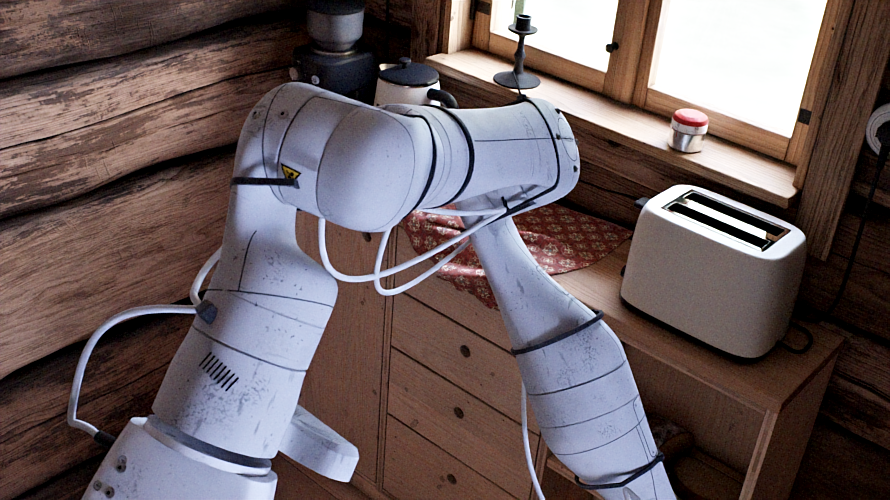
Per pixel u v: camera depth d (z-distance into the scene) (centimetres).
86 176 193.7
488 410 198.3
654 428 184.8
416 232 192.0
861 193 159.7
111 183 206.3
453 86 206.2
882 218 159.8
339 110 55.4
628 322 166.4
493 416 198.0
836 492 180.5
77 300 203.4
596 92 195.4
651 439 86.0
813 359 161.0
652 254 161.5
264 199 56.8
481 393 198.0
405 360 210.8
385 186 54.3
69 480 219.8
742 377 155.4
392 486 230.3
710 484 181.7
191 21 197.5
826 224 161.3
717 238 154.0
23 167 181.9
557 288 86.8
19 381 202.1
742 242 153.3
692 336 161.3
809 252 165.0
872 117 150.1
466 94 204.6
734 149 175.8
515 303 84.7
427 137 59.4
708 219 160.4
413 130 56.3
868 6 145.3
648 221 160.7
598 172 191.2
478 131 70.5
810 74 163.4
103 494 54.8
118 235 205.3
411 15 211.0
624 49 184.4
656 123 183.2
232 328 54.0
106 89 188.9
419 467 220.6
